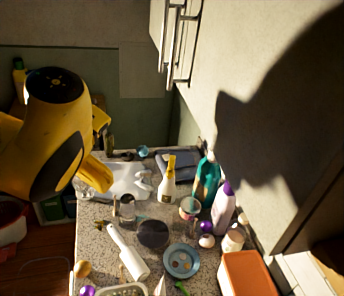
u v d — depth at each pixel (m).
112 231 0.908
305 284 0.687
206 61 0.474
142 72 1.654
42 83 0.331
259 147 0.331
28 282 1.617
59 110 0.329
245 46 0.347
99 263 0.854
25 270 1.669
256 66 0.326
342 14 0.208
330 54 0.221
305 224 0.291
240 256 0.796
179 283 0.819
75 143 0.362
